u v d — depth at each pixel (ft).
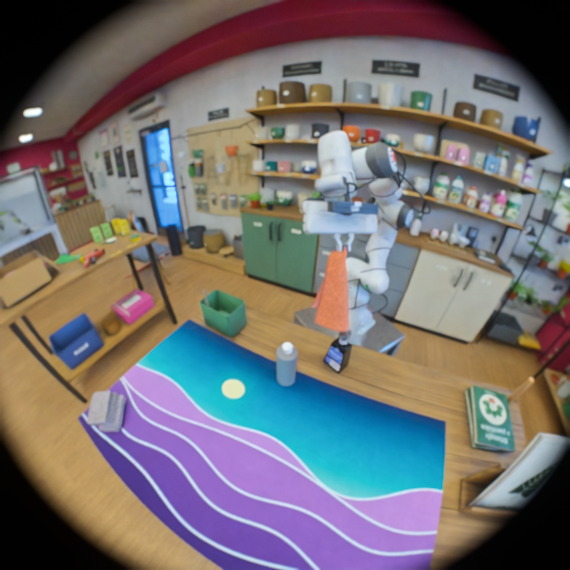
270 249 7.203
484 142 3.738
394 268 5.547
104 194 13.999
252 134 6.645
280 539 0.988
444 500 1.083
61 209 9.189
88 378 4.188
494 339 5.181
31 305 2.336
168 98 7.096
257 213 6.640
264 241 7.143
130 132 9.149
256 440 1.698
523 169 3.452
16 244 5.486
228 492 1.281
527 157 3.232
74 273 3.194
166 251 10.671
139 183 11.006
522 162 3.382
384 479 1.352
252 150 6.993
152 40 3.830
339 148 1.477
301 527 1.070
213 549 0.875
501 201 3.692
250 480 1.386
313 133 5.136
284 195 6.825
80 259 3.496
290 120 5.921
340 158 1.494
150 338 5.666
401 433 1.700
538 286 4.494
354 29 3.308
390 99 3.843
